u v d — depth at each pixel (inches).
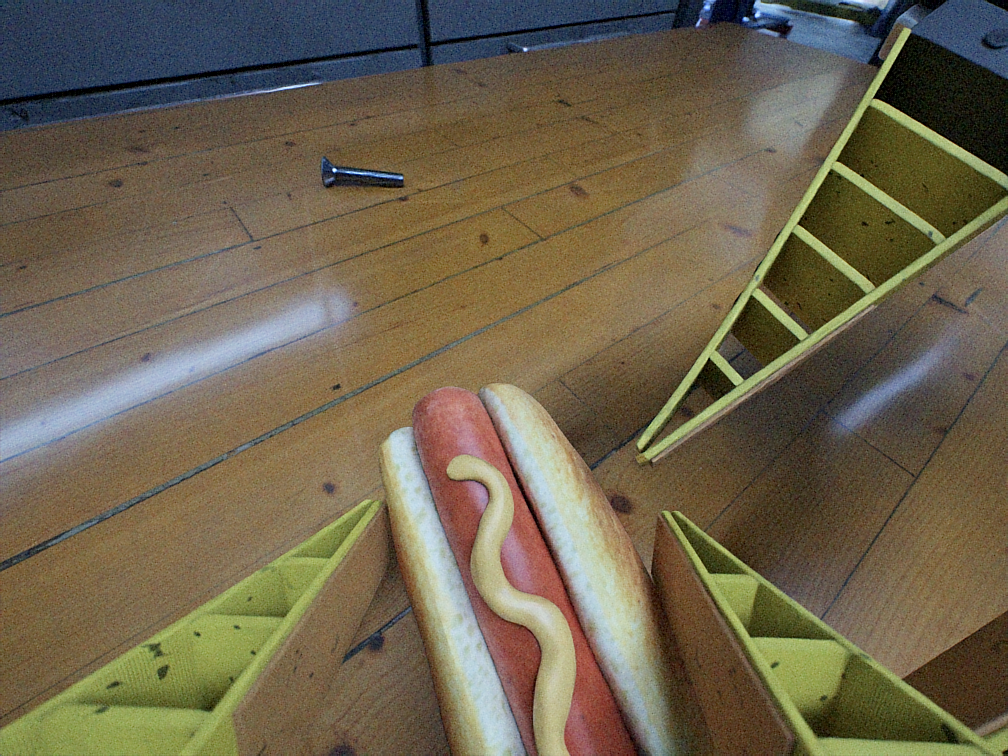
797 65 27.16
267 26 19.99
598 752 2.88
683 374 9.85
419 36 24.98
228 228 12.12
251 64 20.50
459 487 3.36
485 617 3.22
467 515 3.31
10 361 8.76
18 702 5.48
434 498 3.55
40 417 8.01
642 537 7.40
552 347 10.10
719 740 2.52
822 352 10.65
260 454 7.86
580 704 2.99
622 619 3.20
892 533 7.77
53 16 15.95
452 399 3.65
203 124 16.07
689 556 3.17
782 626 2.74
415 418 3.73
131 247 11.29
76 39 16.64
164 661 2.30
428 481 3.60
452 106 18.90
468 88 20.43
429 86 20.23
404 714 5.68
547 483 3.55
